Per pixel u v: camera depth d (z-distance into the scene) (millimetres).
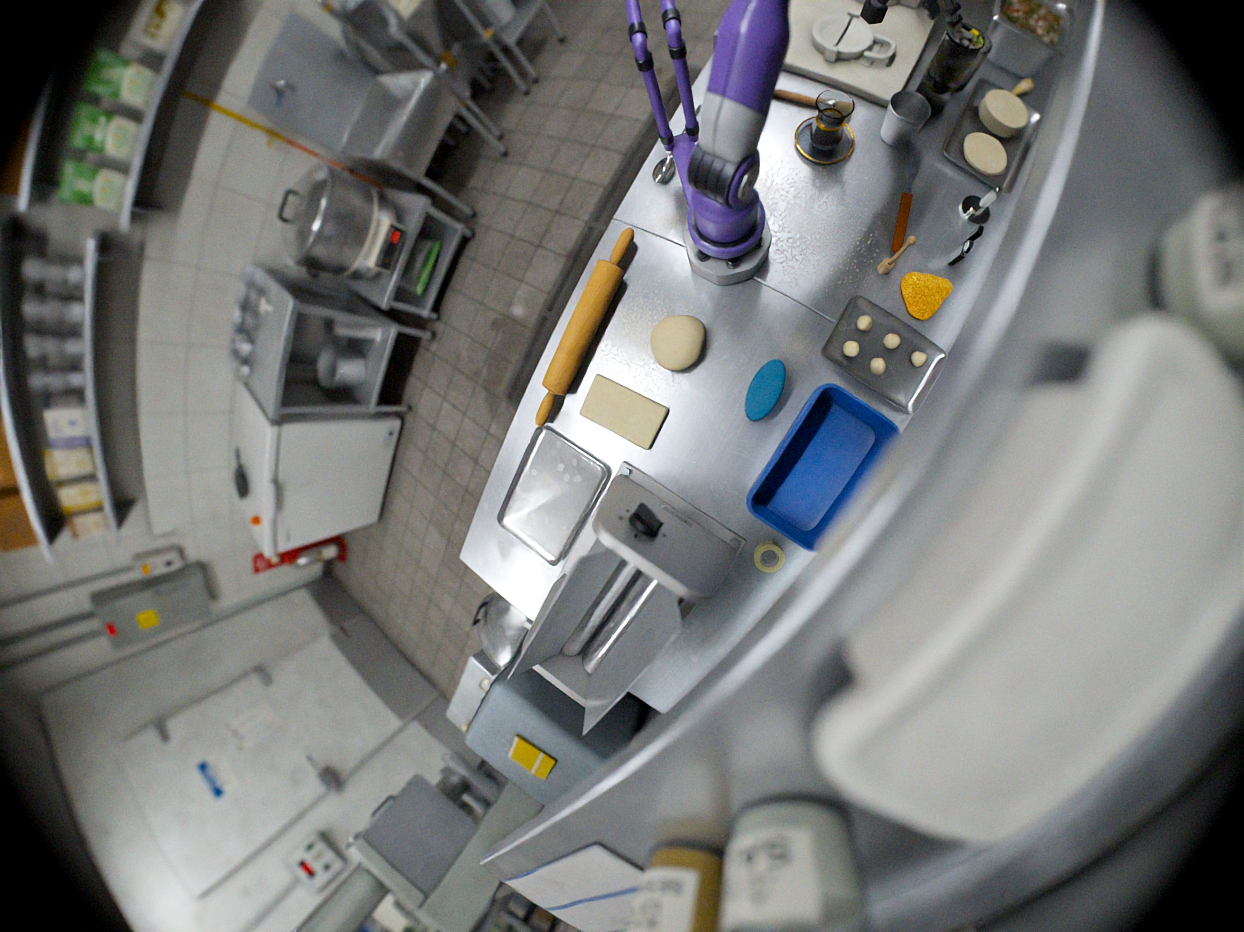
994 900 76
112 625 889
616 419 614
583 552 679
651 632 380
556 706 701
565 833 214
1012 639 80
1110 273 66
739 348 540
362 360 1608
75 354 519
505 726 688
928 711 93
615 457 640
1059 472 70
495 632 1140
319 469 1541
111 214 491
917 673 90
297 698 1637
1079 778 64
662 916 125
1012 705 80
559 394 621
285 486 1383
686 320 518
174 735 949
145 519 1064
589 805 196
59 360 510
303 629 2105
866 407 413
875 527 118
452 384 1807
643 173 539
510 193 1528
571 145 1383
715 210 364
